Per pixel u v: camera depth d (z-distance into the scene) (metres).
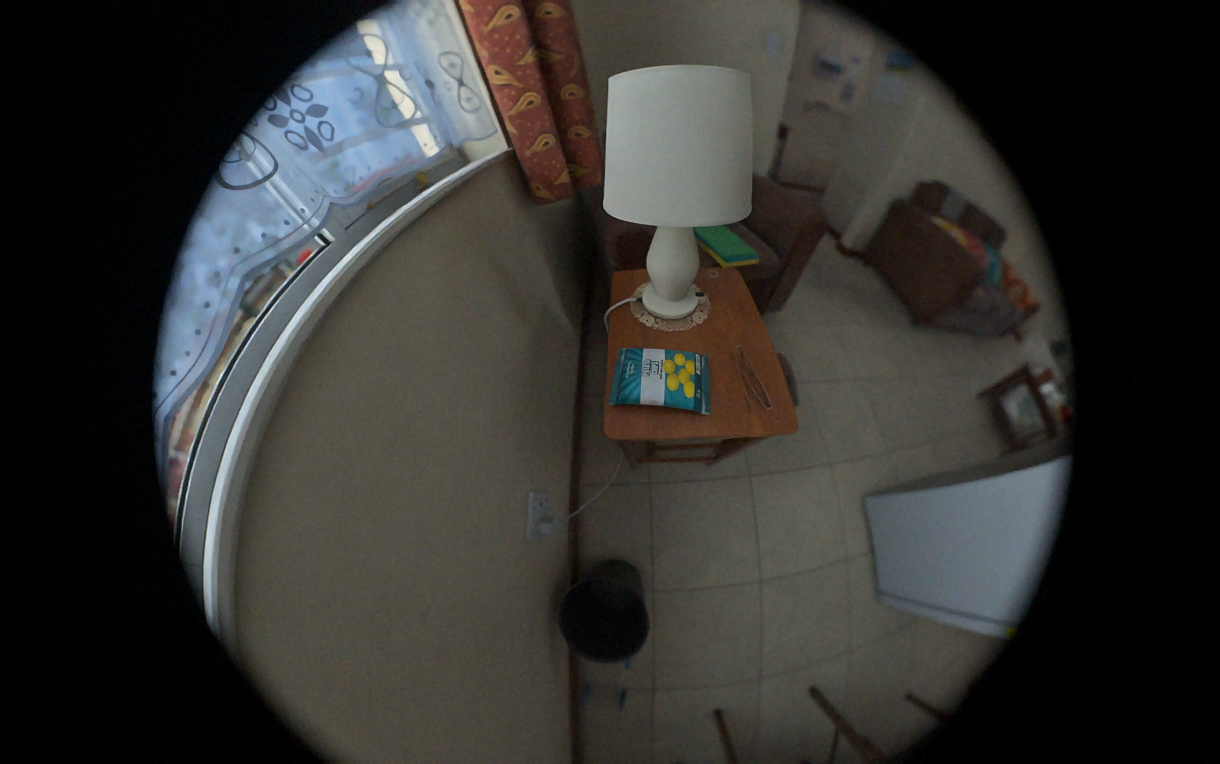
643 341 0.447
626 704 0.459
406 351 0.210
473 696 0.175
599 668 0.536
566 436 0.787
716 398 0.374
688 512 0.746
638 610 0.565
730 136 0.145
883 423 0.722
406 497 0.195
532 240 0.544
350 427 0.143
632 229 0.544
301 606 0.060
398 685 0.099
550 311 0.688
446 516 0.249
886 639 0.349
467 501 0.294
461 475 0.291
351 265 0.122
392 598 0.142
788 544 0.630
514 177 0.412
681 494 0.777
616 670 0.527
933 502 0.328
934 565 0.272
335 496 0.119
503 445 0.410
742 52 0.355
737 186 0.194
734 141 0.150
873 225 0.956
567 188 0.416
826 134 1.250
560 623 0.437
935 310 0.694
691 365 0.370
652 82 0.112
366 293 0.153
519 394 0.486
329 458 0.119
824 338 0.961
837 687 0.327
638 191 0.215
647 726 0.406
